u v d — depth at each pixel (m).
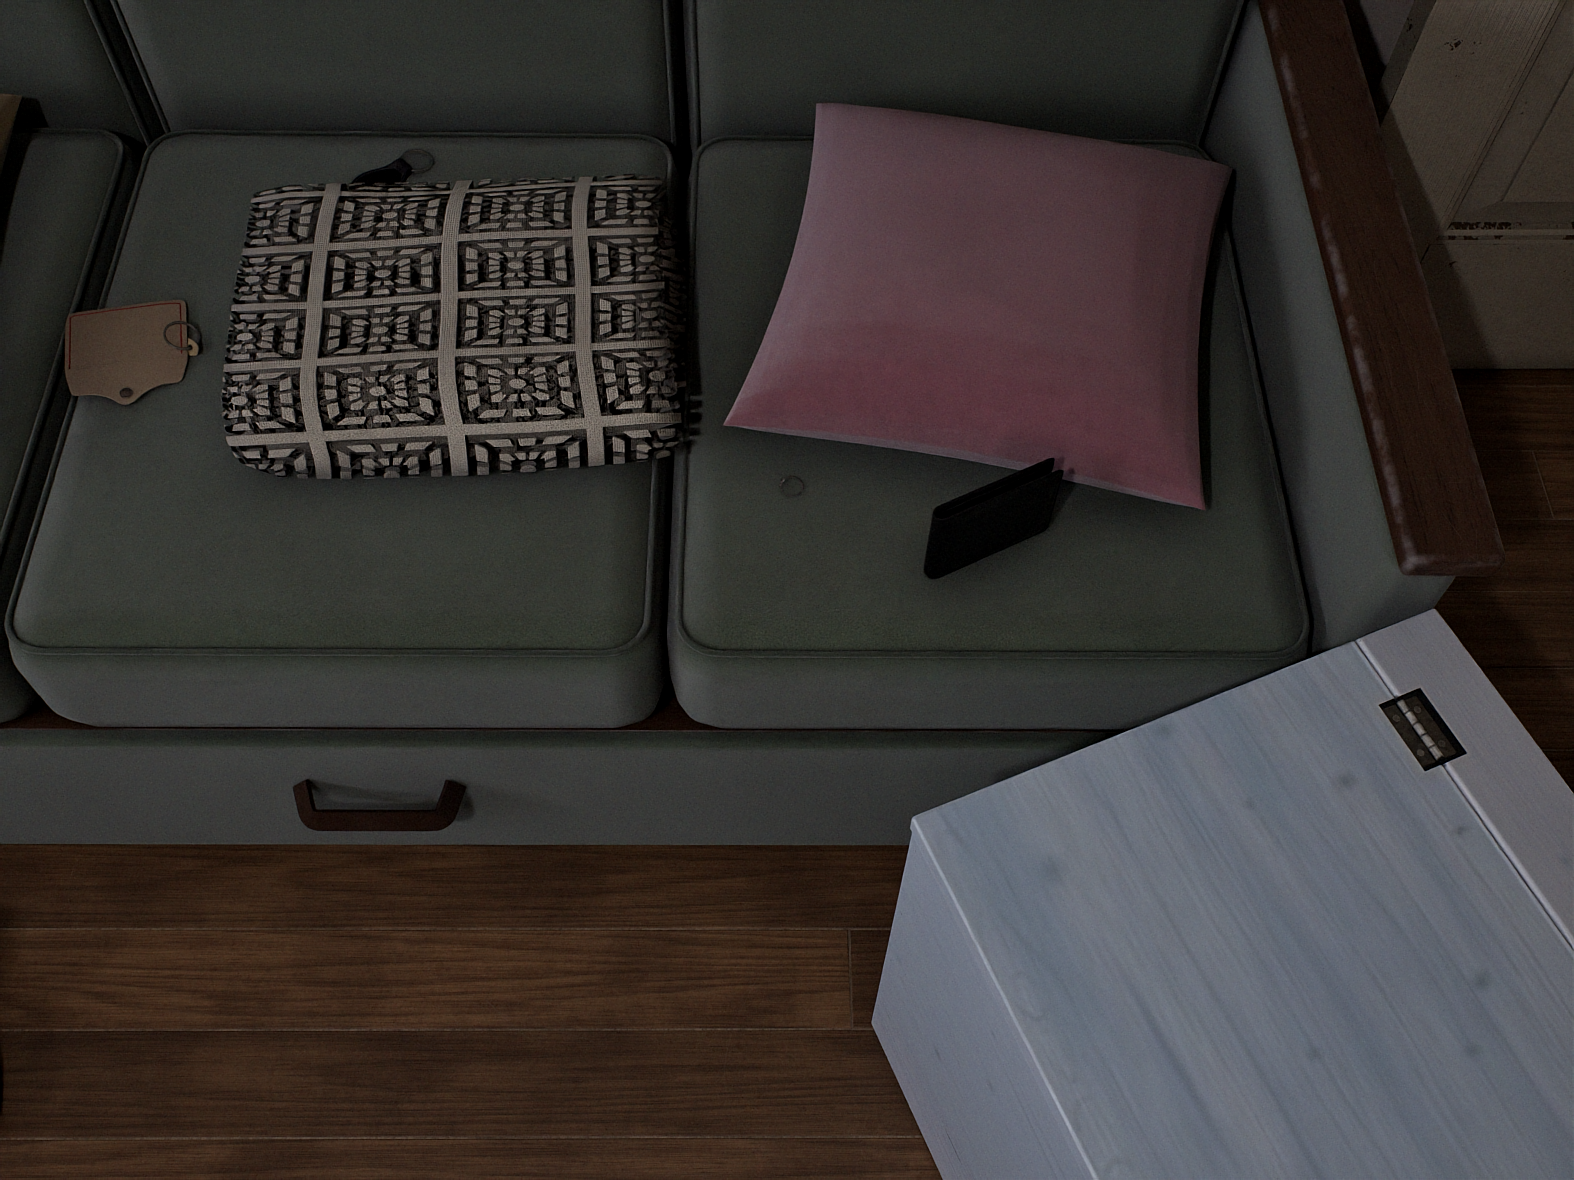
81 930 1.541
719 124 1.560
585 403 1.284
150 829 1.502
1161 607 1.257
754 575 1.266
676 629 1.252
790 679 1.258
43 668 1.240
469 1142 1.442
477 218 1.373
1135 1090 0.991
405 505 1.295
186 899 1.559
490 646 1.238
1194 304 1.336
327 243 1.356
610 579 1.262
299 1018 1.499
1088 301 1.286
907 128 1.406
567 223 1.375
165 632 1.233
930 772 1.404
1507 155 1.656
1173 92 1.525
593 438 1.285
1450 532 1.113
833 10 1.441
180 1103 1.456
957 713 1.305
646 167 1.512
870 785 1.427
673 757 1.374
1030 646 1.246
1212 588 1.268
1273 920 1.052
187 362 1.367
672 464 1.393
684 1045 1.493
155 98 1.535
